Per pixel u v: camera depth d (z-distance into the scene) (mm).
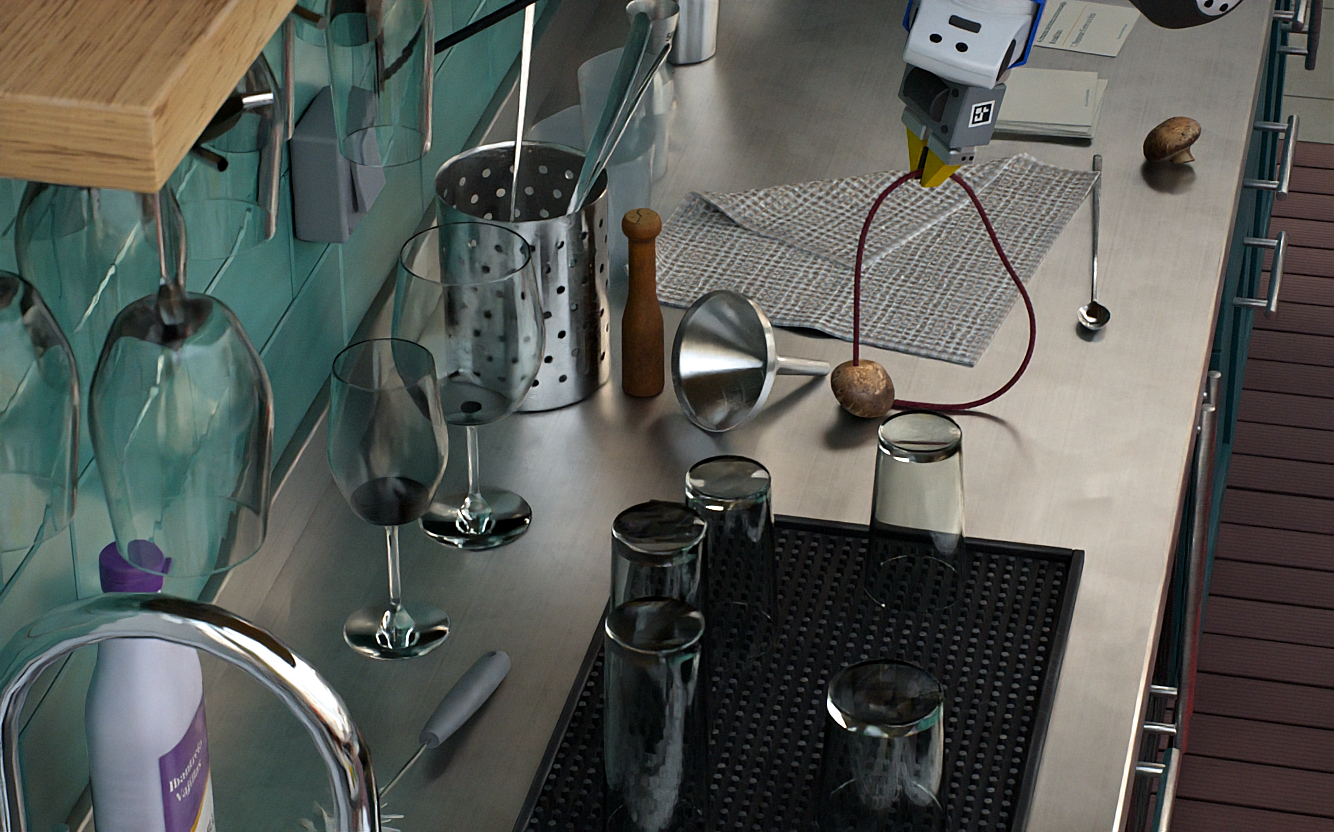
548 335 2549
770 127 2963
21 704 1793
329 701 1745
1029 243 2785
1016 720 2253
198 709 1994
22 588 1968
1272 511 4123
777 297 2716
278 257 2359
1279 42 4105
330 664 2316
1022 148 2927
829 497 2480
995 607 2353
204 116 1349
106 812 1974
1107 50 3079
